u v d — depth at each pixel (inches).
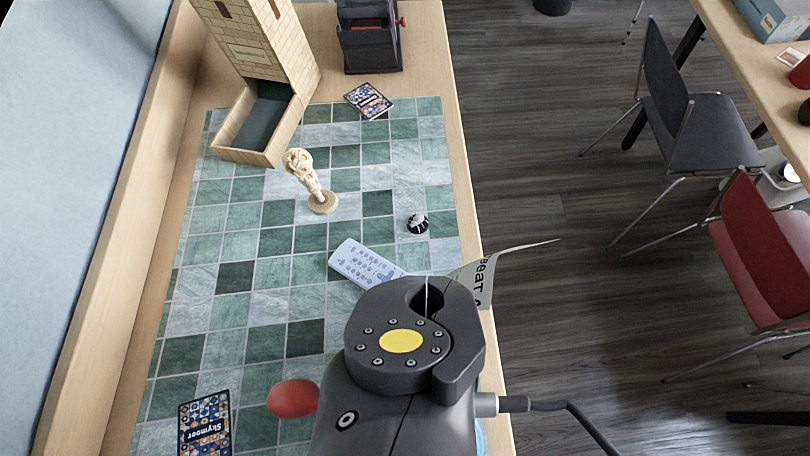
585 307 59.92
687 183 72.00
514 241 64.28
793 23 42.39
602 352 56.97
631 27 85.03
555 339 57.42
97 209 20.40
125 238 20.82
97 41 21.72
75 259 18.91
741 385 56.09
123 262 20.52
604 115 78.46
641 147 75.25
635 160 73.68
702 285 62.83
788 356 57.23
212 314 21.22
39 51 18.26
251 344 20.64
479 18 89.93
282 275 22.46
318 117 27.93
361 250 22.50
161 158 24.21
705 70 86.57
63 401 16.75
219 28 22.77
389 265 22.21
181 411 18.91
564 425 52.25
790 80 41.67
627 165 73.01
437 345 5.94
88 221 19.82
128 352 20.17
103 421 18.47
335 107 28.45
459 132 28.16
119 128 22.45
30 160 17.37
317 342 20.90
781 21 41.92
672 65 40.34
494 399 6.26
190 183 24.88
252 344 20.64
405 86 29.91
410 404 5.24
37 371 16.67
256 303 21.64
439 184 25.96
